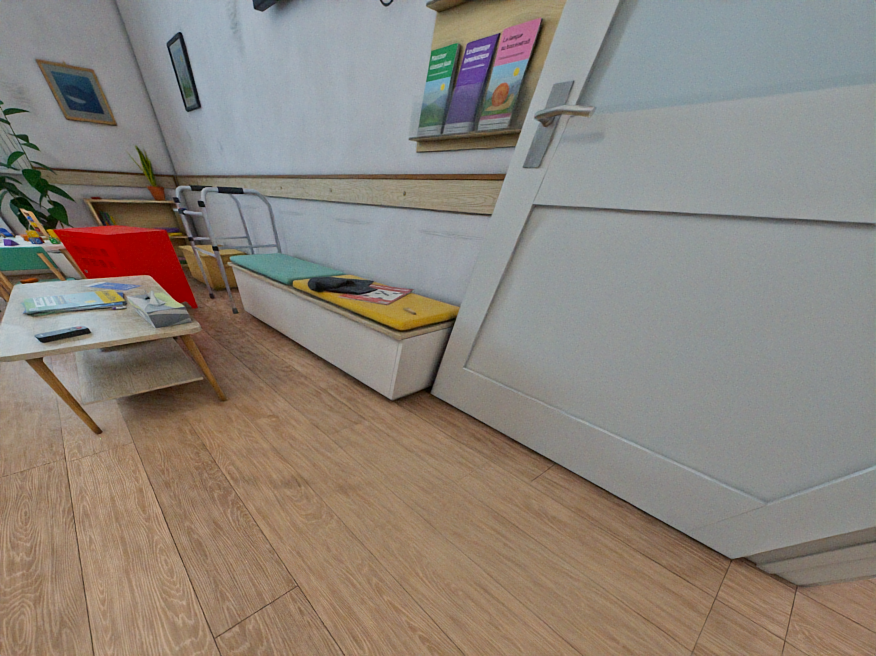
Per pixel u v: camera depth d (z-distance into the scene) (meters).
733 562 0.785
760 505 0.686
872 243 0.449
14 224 2.537
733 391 0.638
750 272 0.546
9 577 0.686
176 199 1.904
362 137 1.204
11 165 2.379
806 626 0.670
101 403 1.233
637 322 0.703
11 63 2.050
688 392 0.695
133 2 1.944
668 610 0.685
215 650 0.593
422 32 0.886
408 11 0.886
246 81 1.535
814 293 0.507
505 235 0.815
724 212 0.528
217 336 1.828
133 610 0.643
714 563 0.781
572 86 0.591
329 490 0.921
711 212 0.539
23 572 0.695
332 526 0.823
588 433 0.910
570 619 0.662
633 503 0.910
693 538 0.838
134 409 1.209
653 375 0.729
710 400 0.673
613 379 0.799
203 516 0.832
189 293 2.136
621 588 0.720
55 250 2.651
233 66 1.551
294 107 1.386
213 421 1.168
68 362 1.496
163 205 2.951
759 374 0.599
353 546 0.779
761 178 0.485
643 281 0.661
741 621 0.673
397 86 1.011
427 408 1.298
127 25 2.149
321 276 1.489
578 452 0.966
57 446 1.026
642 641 0.634
